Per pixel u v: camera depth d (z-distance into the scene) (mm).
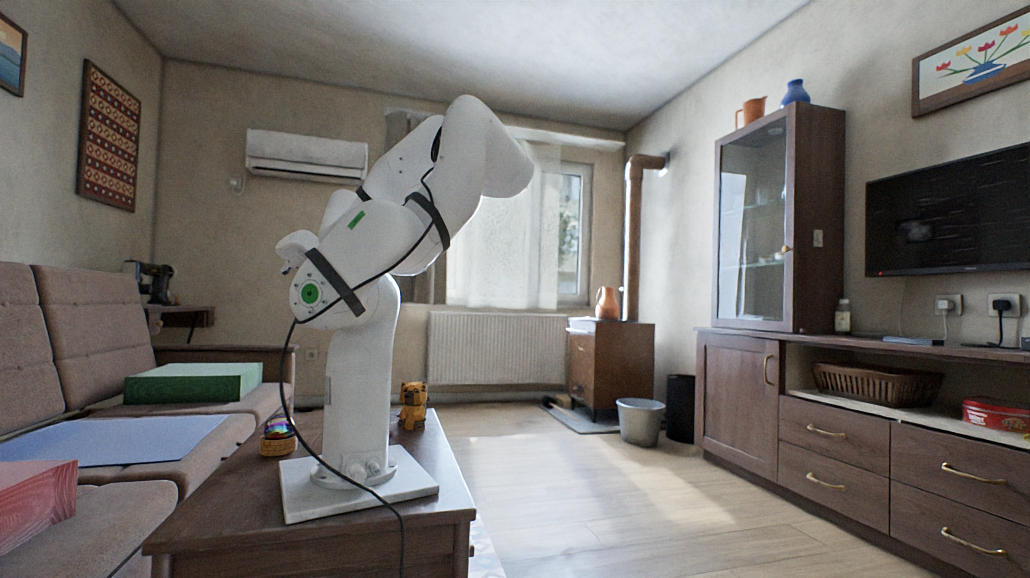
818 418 1769
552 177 3781
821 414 1758
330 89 3410
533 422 3094
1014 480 1216
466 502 591
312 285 541
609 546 1514
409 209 592
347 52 2970
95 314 1717
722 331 2275
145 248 2983
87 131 2337
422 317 3575
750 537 1608
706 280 3006
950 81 1711
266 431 744
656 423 2640
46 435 1229
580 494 1928
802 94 2164
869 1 2038
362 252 528
